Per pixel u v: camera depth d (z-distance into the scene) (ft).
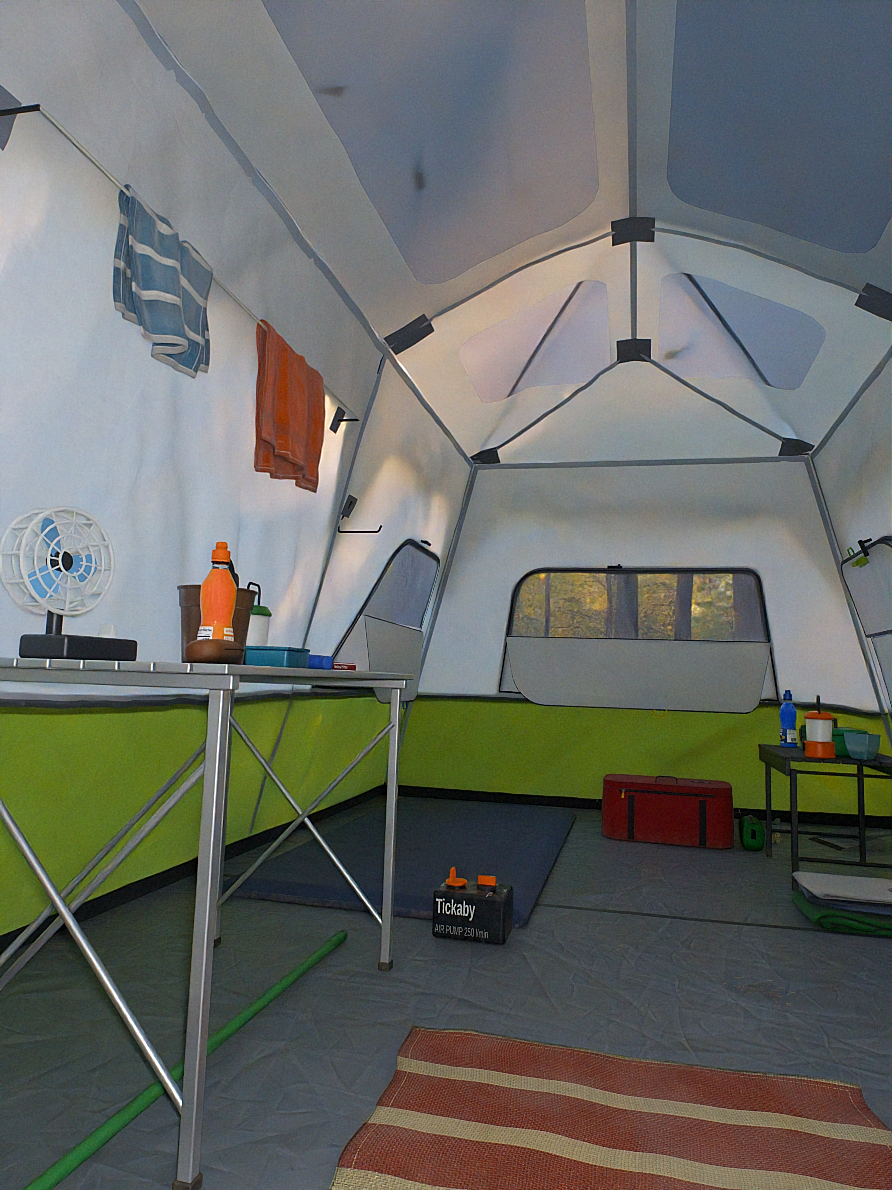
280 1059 4.447
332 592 8.980
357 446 8.268
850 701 12.148
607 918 7.351
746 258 7.478
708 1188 3.390
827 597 11.720
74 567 4.243
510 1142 3.680
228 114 4.782
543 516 12.211
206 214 4.987
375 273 6.815
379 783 14.216
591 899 7.977
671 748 12.972
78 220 4.065
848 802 12.734
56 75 3.678
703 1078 4.308
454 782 14.162
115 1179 3.355
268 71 4.628
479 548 12.597
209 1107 3.934
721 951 6.518
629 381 10.198
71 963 5.790
